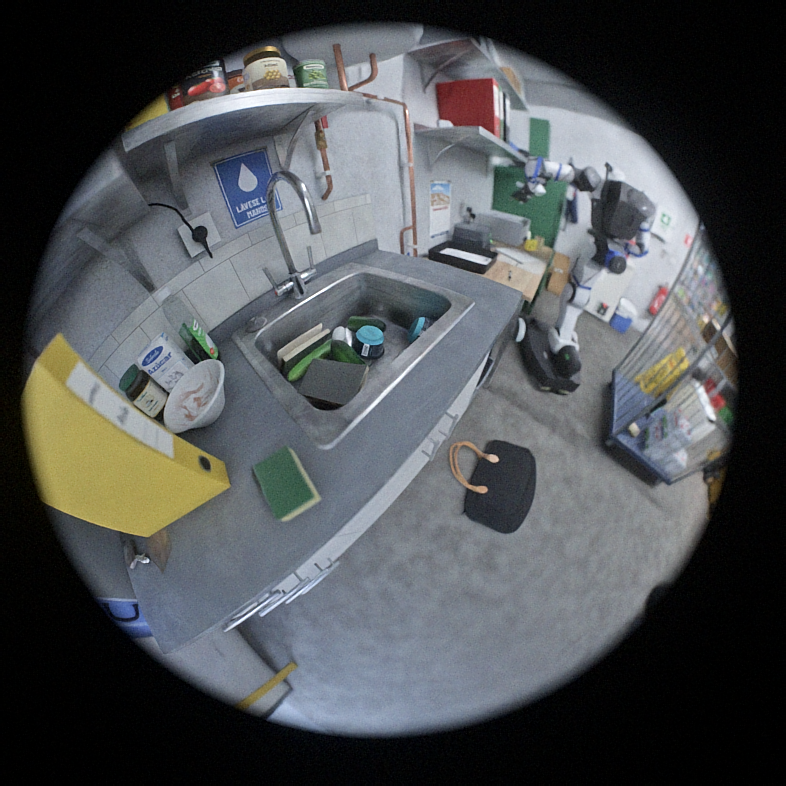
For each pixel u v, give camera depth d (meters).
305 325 0.618
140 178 0.121
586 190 0.463
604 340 1.490
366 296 0.719
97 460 0.092
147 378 0.320
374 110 0.365
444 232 1.069
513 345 1.572
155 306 0.325
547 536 0.728
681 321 1.553
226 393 0.396
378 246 0.797
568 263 1.699
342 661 0.445
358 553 0.851
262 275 0.524
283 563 0.201
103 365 0.248
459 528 0.872
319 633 0.560
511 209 1.231
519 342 1.586
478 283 0.548
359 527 0.624
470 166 0.868
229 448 0.314
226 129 0.154
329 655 0.469
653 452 0.590
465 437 1.174
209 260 0.384
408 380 0.363
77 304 0.141
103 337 0.232
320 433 0.317
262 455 0.303
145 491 0.158
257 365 0.430
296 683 0.306
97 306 0.193
